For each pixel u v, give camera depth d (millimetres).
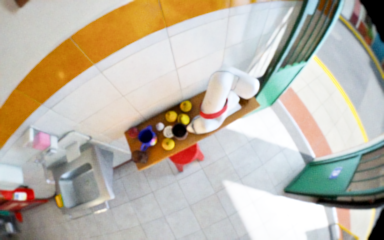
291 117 1561
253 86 475
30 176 897
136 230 1459
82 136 787
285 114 1592
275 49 900
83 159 949
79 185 1025
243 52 794
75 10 277
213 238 1287
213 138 1685
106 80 566
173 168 1653
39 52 313
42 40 289
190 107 945
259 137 1576
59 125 636
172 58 626
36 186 1133
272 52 924
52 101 496
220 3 435
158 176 1651
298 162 1361
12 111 392
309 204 1137
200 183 1539
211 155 1623
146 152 946
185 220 1421
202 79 887
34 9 196
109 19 352
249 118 1678
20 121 458
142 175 1687
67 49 362
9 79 299
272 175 1396
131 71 590
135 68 585
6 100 338
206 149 1657
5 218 1588
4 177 527
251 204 1341
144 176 1679
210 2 421
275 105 1660
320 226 954
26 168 771
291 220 1140
